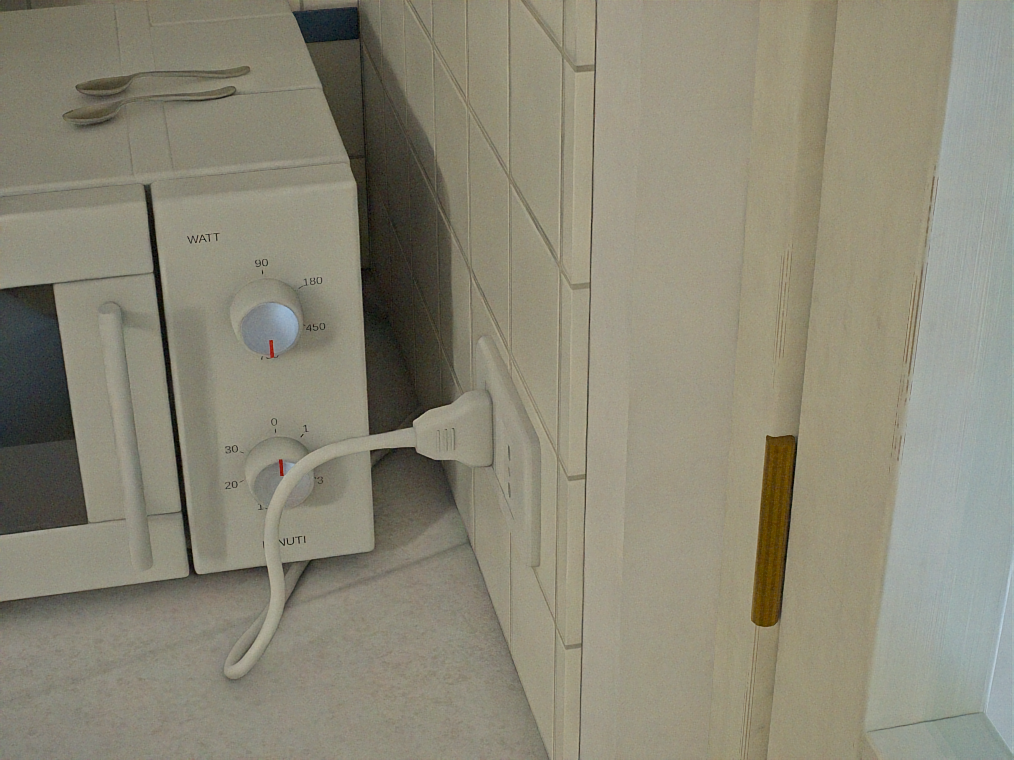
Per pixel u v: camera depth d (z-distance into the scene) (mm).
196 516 1042
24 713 977
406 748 953
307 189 955
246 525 1053
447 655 1021
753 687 766
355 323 1002
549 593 891
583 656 872
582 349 785
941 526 626
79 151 993
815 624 702
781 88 642
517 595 977
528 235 841
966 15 527
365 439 937
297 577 1078
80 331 965
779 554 721
